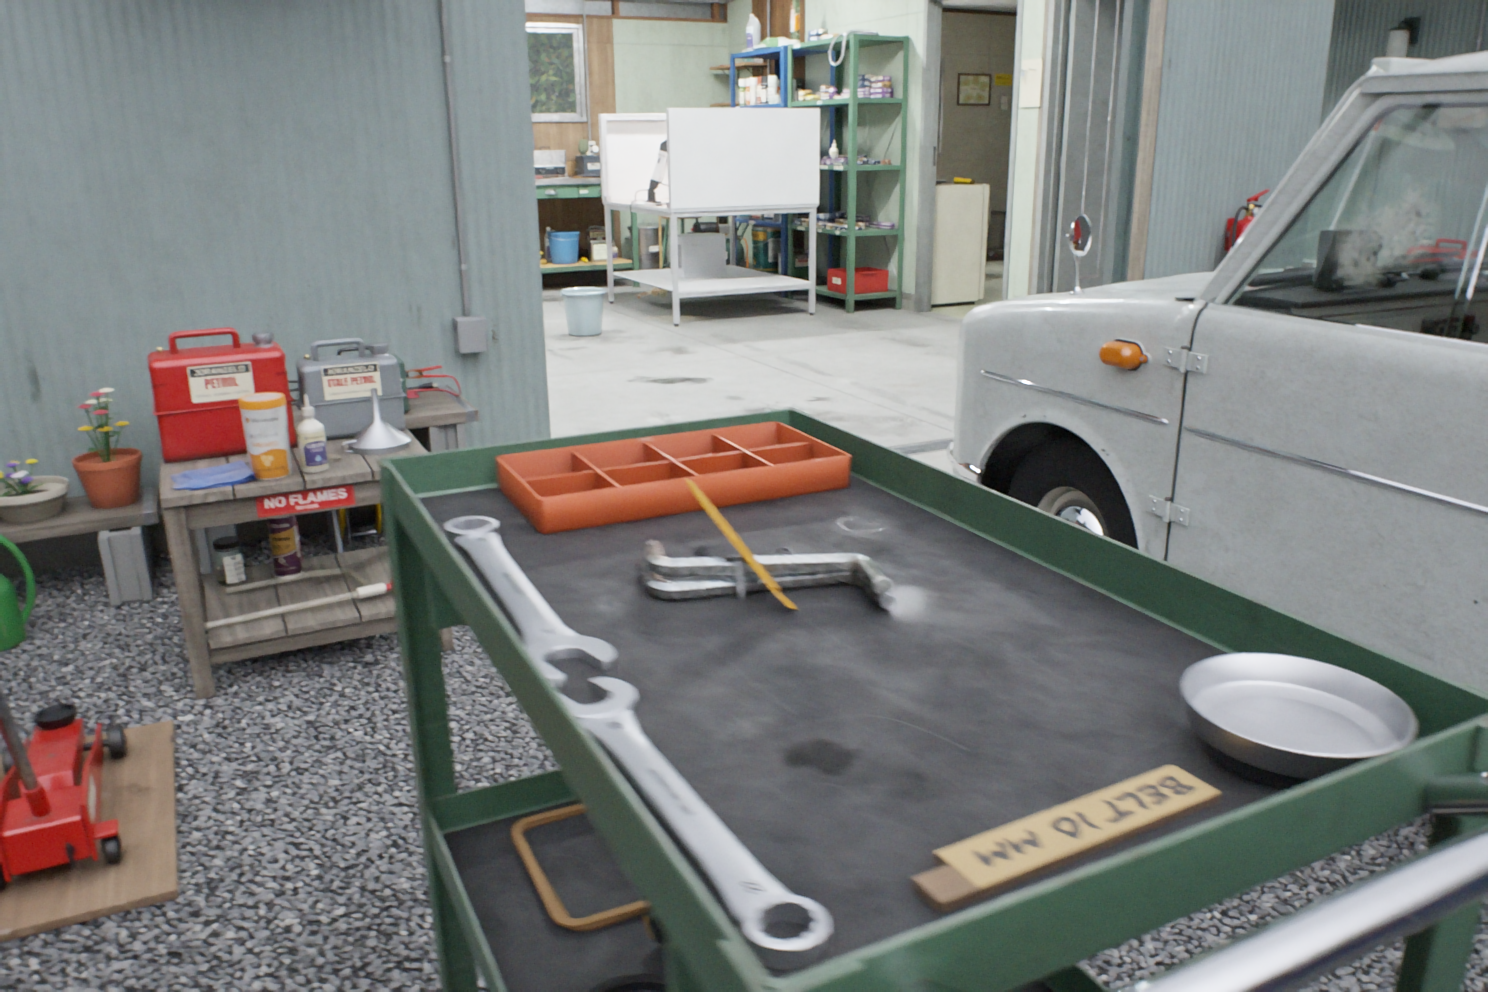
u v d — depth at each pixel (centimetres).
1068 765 57.6
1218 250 486.7
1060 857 49.4
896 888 48.2
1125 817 52.1
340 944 166.7
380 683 248.1
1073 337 239.2
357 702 239.7
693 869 49.7
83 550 318.6
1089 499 255.5
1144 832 51.9
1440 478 170.6
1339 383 184.2
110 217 300.2
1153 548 227.0
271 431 234.0
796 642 72.2
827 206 862.1
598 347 654.8
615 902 102.7
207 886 180.1
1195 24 447.5
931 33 721.5
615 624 75.2
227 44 301.3
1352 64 640.8
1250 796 54.6
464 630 274.8
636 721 62.5
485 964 91.0
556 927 99.4
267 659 260.3
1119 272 489.4
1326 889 176.1
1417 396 172.4
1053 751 58.9
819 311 785.1
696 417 485.1
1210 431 209.6
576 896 103.6
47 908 170.7
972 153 1111.3
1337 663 63.2
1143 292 234.5
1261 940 35.9
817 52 825.4
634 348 650.3
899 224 771.9
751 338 679.3
